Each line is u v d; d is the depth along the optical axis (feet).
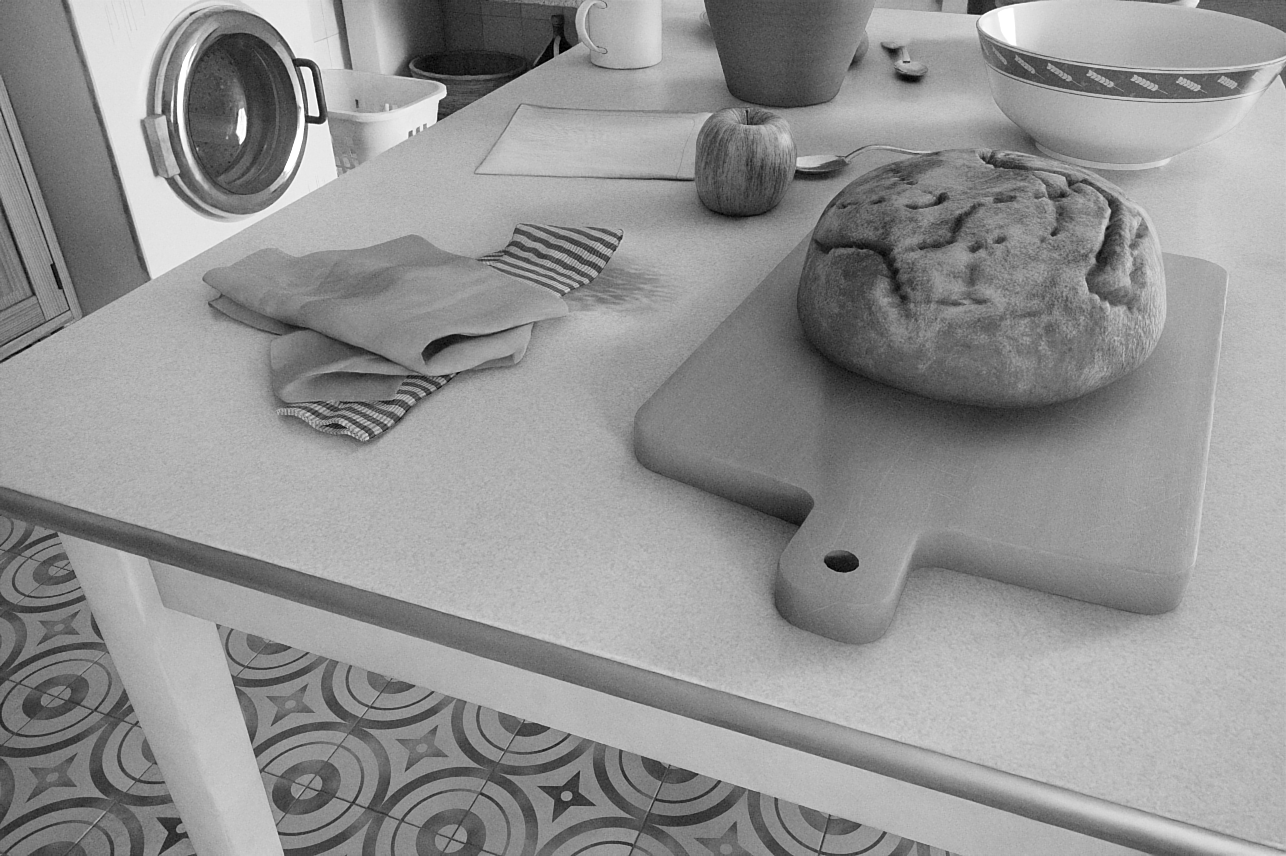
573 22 11.037
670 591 1.410
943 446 1.567
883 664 1.296
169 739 2.223
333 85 10.270
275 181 7.151
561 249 2.253
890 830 1.596
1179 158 2.847
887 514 1.430
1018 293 1.513
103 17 5.785
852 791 1.582
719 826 3.971
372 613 1.434
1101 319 1.535
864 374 1.663
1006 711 1.232
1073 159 2.812
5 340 6.099
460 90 10.557
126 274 6.534
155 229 6.421
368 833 3.956
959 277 1.535
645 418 1.638
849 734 1.230
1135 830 1.134
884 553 1.362
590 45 3.584
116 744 4.317
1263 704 1.238
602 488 1.606
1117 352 1.569
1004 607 1.379
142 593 1.970
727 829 3.960
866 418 1.633
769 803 4.055
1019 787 1.170
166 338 2.022
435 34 11.470
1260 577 1.425
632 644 1.327
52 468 1.660
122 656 2.104
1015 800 1.174
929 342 1.556
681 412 1.652
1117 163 2.761
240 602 1.925
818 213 2.534
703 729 1.633
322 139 7.734
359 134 9.190
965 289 1.534
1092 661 1.297
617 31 3.586
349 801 4.081
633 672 1.314
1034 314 1.513
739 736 1.611
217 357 1.958
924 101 3.313
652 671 1.298
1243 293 2.153
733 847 3.895
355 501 1.582
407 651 1.813
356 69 10.786
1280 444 1.693
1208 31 2.936
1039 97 2.642
